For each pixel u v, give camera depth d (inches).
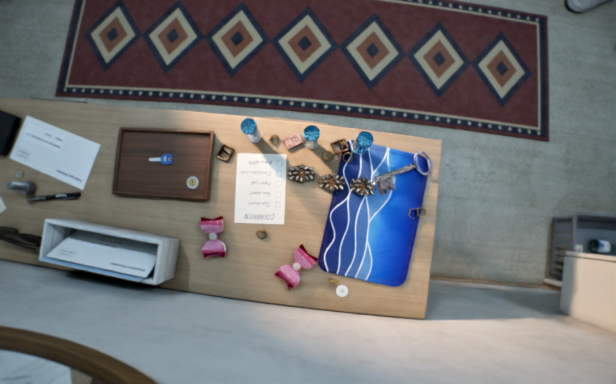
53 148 30.06
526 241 60.93
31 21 63.77
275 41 63.12
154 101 62.56
